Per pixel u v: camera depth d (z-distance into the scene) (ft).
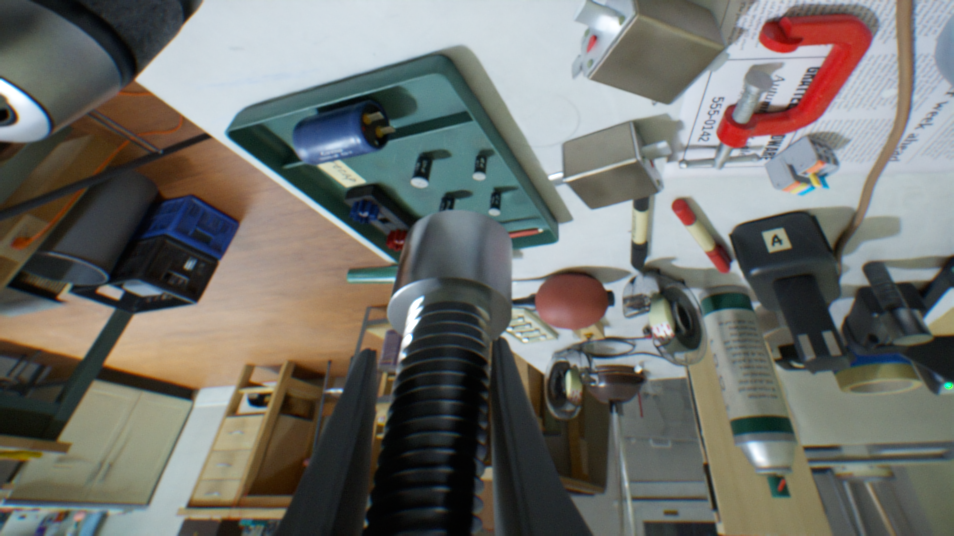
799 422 2.446
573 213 1.174
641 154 0.860
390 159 0.992
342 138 0.785
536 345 2.039
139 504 12.159
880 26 0.728
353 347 10.697
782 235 1.122
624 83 0.691
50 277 4.955
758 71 0.788
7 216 2.929
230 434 10.723
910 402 2.352
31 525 11.391
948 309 1.577
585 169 0.875
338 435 0.231
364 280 1.392
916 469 4.342
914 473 4.420
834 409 2.433
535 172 1.039
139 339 10.369
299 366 12.044
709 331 1.476
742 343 1.385
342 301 8.480
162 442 12.924
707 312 1.504
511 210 1.148
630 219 1.194
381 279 1.377
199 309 8.865
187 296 5.354
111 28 0.444
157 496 12.389
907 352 1.791
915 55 0.772
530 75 0.815
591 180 0.885
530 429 0.241
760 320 1.634
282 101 0.841
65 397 5.205
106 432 11.824
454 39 0.755
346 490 0.216
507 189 1.076
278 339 10.279
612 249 1.325
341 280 7.744
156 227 5.493
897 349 1.598
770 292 1.192
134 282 5.072
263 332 9.908
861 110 0.874
